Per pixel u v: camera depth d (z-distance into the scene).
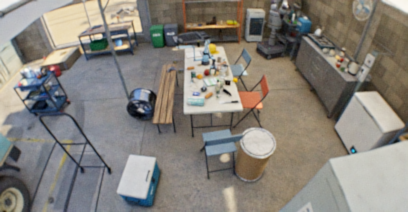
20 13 1.042
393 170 0.570
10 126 3.371
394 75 2.112
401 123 1.841
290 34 4.550
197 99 2.515
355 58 2.903
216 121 3.284
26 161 2.703
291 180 2.372
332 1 3.374
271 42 4.674
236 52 5.081
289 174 2.444
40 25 5.072
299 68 4.091
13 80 4.976
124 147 2.955
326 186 0.671
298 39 4.475
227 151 2.290
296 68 4.306
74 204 2.211
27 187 2.331
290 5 4.571
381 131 1.870
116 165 2.708
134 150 2.909
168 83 3.408
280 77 4.154
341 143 2.711
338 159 0.664
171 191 2.396
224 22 5.367
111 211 2.176
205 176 2.541
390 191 0.508
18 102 4.031
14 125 3.392
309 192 0.804
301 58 3.952
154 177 2.353
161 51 5.354
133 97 3.124
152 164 2.321
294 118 3.217
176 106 3.612
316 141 2.806
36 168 2.611
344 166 0.636
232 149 2.307
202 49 3.695
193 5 5.115
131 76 4.467
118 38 5.325
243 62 4.678
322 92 3.264
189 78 2.981
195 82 2.883
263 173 2.503
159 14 5.263
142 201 2.112
